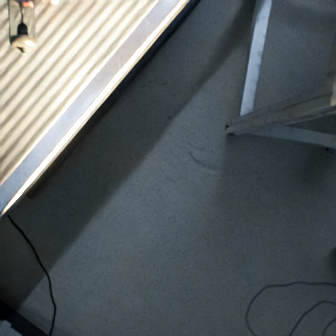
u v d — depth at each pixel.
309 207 1.432
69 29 0.519
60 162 1.276
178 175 1.372
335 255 1.450
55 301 1.337
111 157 1.343
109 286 1.356
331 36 1.422
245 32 1.384
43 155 0.526
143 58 1.296
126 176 1.351
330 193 1.440
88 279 1.347
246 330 1.419
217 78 1.378
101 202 1.344
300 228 1.431
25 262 1.321
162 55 1.353
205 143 1.380
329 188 1.439
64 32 0.519
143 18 0.535
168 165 1.367
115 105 1.339
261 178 1.408
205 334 1.402
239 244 1.406
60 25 0.518
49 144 0.526
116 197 1.350
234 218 1.401
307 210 1.432
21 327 1.263
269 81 1.400
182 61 1.361
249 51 1.256
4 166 0.515
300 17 1.406
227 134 1.388
